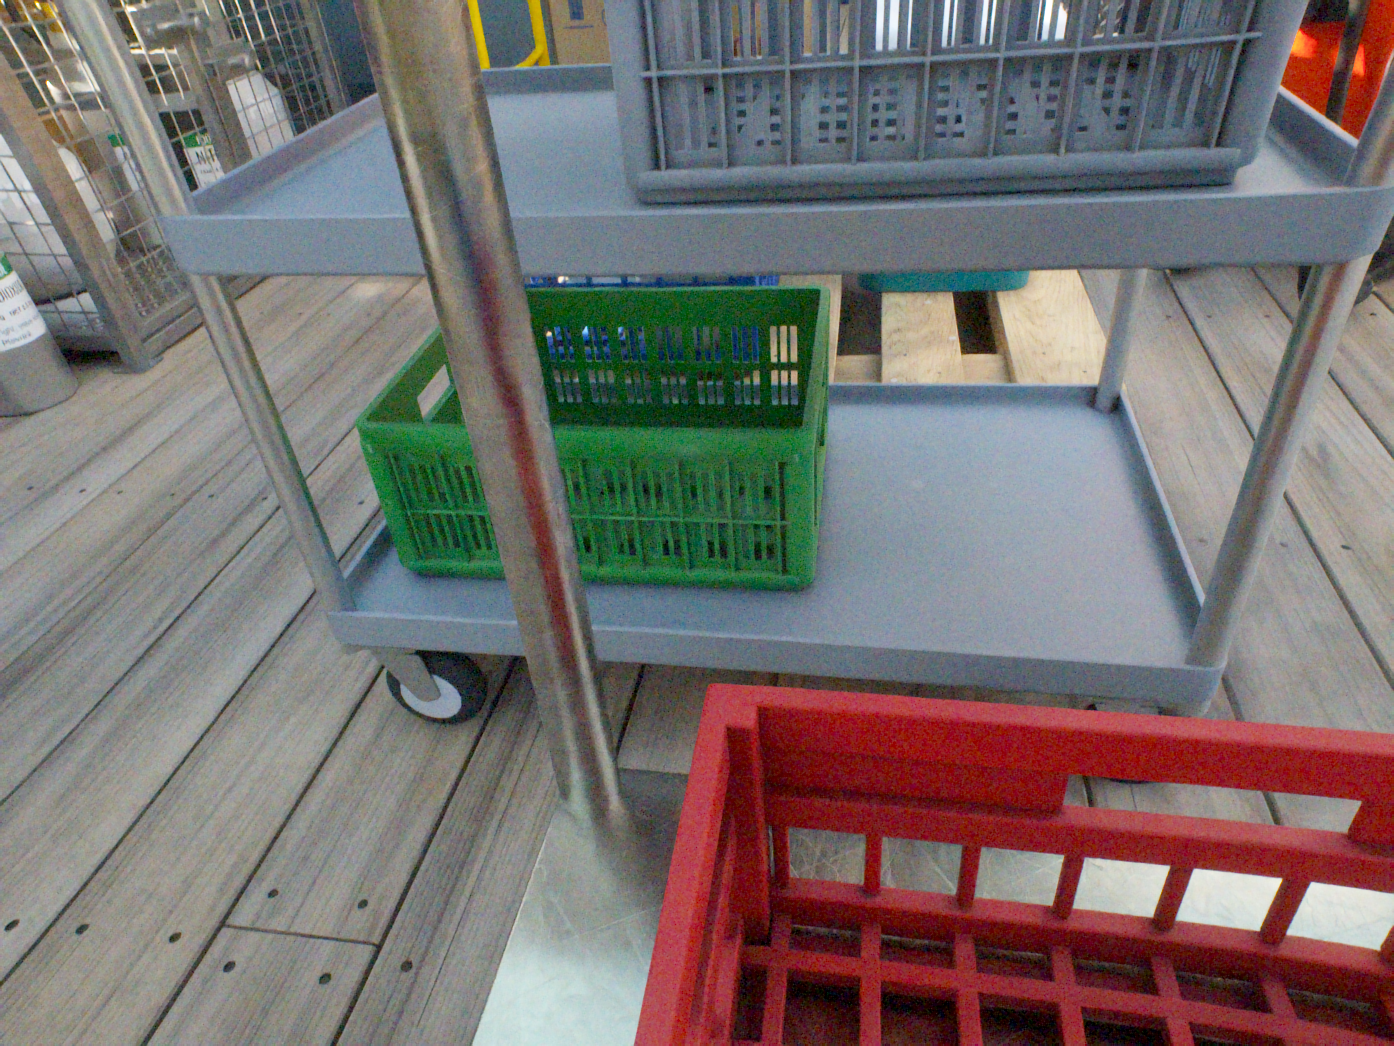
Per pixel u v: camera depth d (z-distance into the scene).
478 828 0.854
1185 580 0.805
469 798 0.882
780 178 0.625
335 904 0.805
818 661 0.775
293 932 0.789
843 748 0.405
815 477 0.853
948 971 0.455
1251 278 1.655
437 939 0.772
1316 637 0.967
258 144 2.158
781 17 0.576
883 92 0.592
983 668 0.749
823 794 0.431
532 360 0.401
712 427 1.073
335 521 1.268
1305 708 0.896
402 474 0.837
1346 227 0.518
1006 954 0.480
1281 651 0.955
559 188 0.703
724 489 0.792
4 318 1.513
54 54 1.877
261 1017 0.734
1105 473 0.961
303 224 0.620
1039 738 0.382
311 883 0.823
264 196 0.738
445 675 0.901
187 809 0.899
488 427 0.406
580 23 1.351
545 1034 0.465
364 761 0.928
